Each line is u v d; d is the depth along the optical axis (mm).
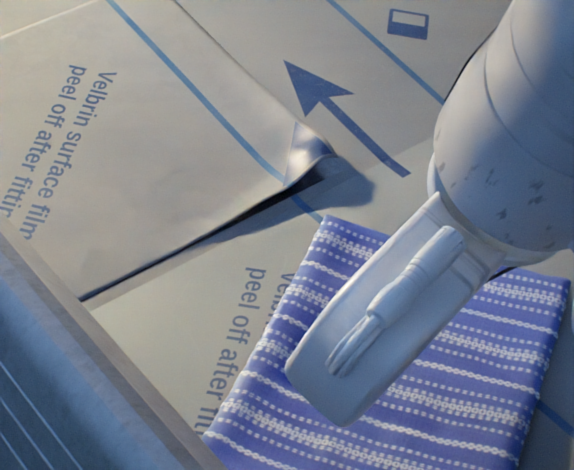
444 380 679
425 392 673
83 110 858
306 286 734
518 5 353
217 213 804
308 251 757
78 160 825
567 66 332
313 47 925
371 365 417
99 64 891
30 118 848
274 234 794
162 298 751
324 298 729
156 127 853
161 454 410
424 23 956
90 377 438
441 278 423
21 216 788
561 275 758
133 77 885
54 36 908
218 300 749
